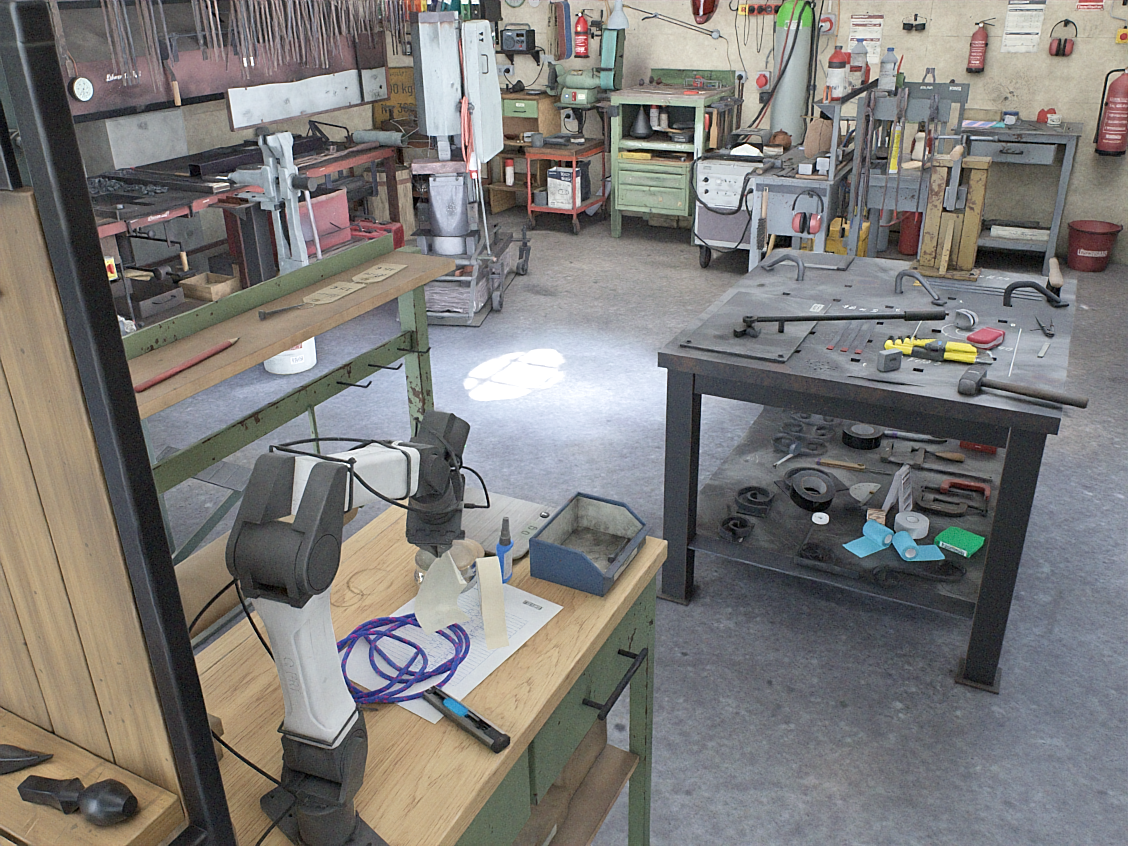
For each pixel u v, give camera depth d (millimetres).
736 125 6686
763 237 4614
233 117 4846
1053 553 3146
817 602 2937
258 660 1369
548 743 1345
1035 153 5594
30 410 628
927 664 2668
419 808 1120
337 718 1012
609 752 1809
